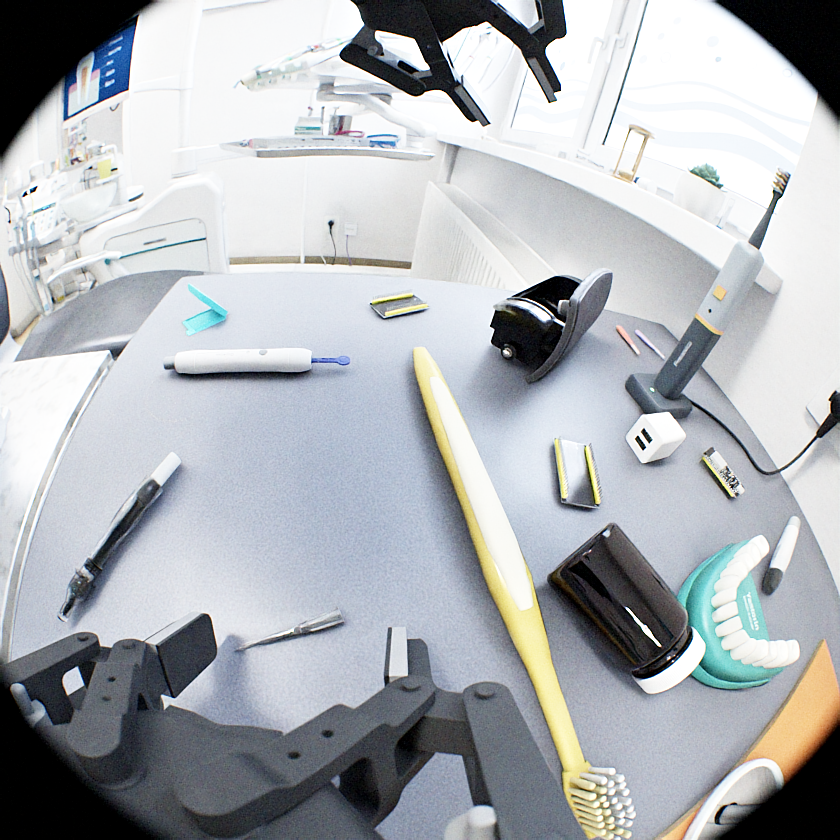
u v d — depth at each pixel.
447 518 0.189
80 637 0.055
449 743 0.062
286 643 0.126
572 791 0.083
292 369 0.236
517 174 0.955
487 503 0.179
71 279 1.230
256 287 0.321
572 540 0.192
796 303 0.258
